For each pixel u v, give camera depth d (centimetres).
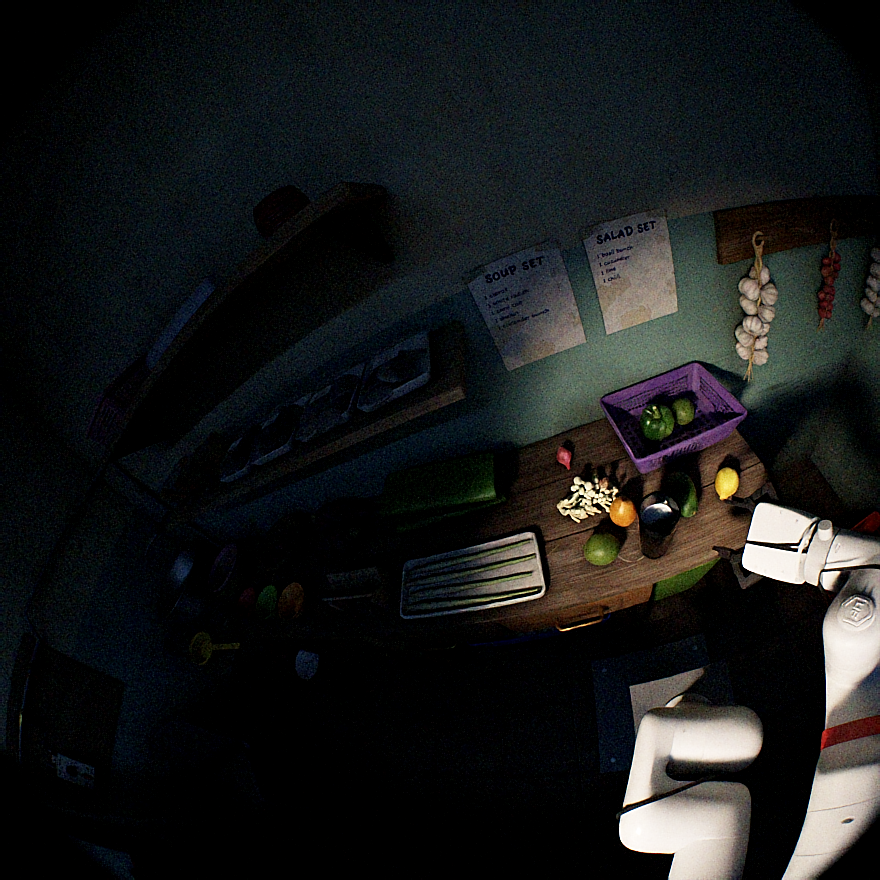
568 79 28.1
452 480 74.4
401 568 76.1
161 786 48.7
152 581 105.7
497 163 40.0
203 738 69.4
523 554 64.6
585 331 63.0
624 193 42.1
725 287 52.5
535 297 57.5
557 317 60.4
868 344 49.2
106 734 43.0
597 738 79.4
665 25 15.6
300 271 51.4
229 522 114.8
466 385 72.5
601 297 56.9
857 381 59.5
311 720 123.3
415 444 85.1
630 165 38.1
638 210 44.0
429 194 43.8
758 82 17.4
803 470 98.4
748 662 70.0
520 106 32.5
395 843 66.2
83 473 84.9
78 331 47.0
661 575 48.5
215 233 42.4
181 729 63.9
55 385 56.3
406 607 65.5
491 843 60.0
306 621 76.0
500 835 61.9
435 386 45.8
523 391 74.0
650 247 48.5
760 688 61.0
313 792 90.9
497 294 57.1
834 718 9.7
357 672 137.4
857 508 67.8
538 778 76.0
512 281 55.2
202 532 120.1
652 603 98.0
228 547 111.8
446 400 44.5
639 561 52.3
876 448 54.9
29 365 46.9
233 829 47.2
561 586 56.5
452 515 77.7
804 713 43.9
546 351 66.1
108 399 43.7
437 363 50.8
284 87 26.0
